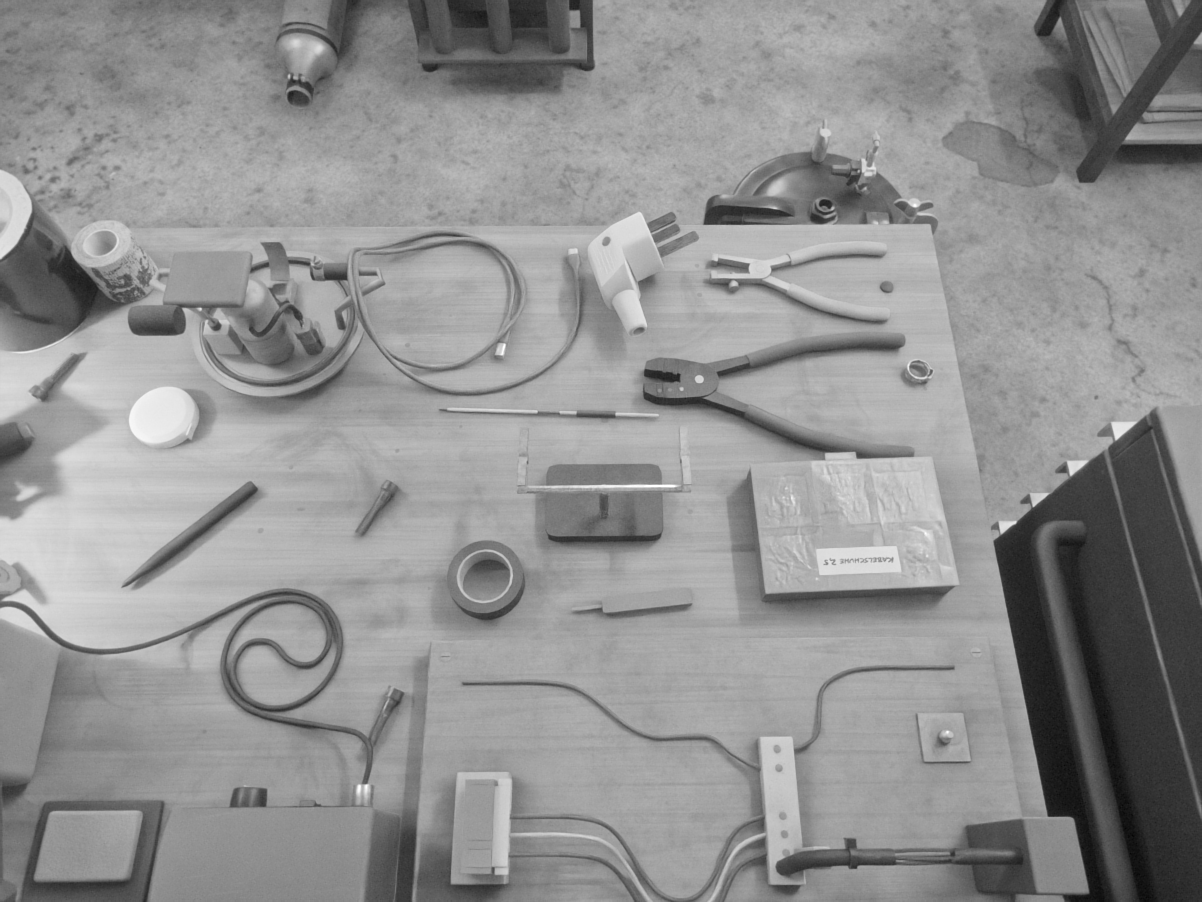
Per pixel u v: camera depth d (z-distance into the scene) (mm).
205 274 638
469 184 1976
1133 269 1885
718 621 652
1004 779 590
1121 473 655
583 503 677
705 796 585
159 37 2163
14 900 484
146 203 1952
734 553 674
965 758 594
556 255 788
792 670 619
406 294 770
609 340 752
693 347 749
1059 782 747
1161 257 1898
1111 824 614
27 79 2105
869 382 735
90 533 679
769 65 2129
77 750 614
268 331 650
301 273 755
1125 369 1784
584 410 718
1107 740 676
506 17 1900
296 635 647
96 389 731
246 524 683
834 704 610
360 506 689
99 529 681
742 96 2087
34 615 530
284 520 684
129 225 1927
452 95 2086
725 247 792
